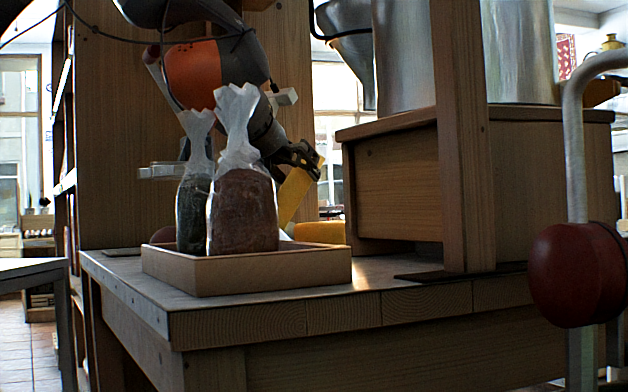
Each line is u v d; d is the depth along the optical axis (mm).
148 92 1639
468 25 751
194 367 627
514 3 885
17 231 7649
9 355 4382
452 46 743
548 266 637
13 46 7934
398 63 931
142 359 978
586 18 7828
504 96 876
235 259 683
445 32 753
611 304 599
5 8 1079
